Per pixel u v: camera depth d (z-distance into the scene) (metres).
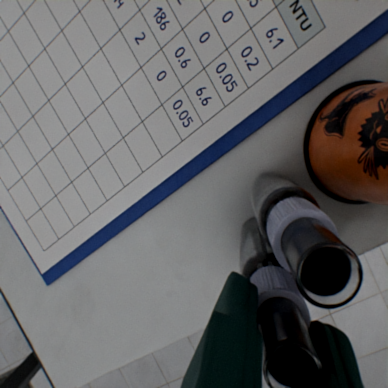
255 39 0.155
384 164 0.096
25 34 0.181
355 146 0.113
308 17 0.149
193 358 0.077
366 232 0.165
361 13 0.144
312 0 0.147
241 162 0.172
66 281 0.210
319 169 0.152
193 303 0.193
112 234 0.193
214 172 0.176
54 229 0.200
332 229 0.088
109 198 0.188
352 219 0.165
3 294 0.225
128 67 0.171
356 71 0.153
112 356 0.213
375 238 0.164
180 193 0.183
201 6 0.158
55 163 0.191
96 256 0.202
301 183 0.167
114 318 0.208
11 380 0.603
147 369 1.257
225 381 0.059
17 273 0.218
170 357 1.224
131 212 0.188
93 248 0.198
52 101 0.185
